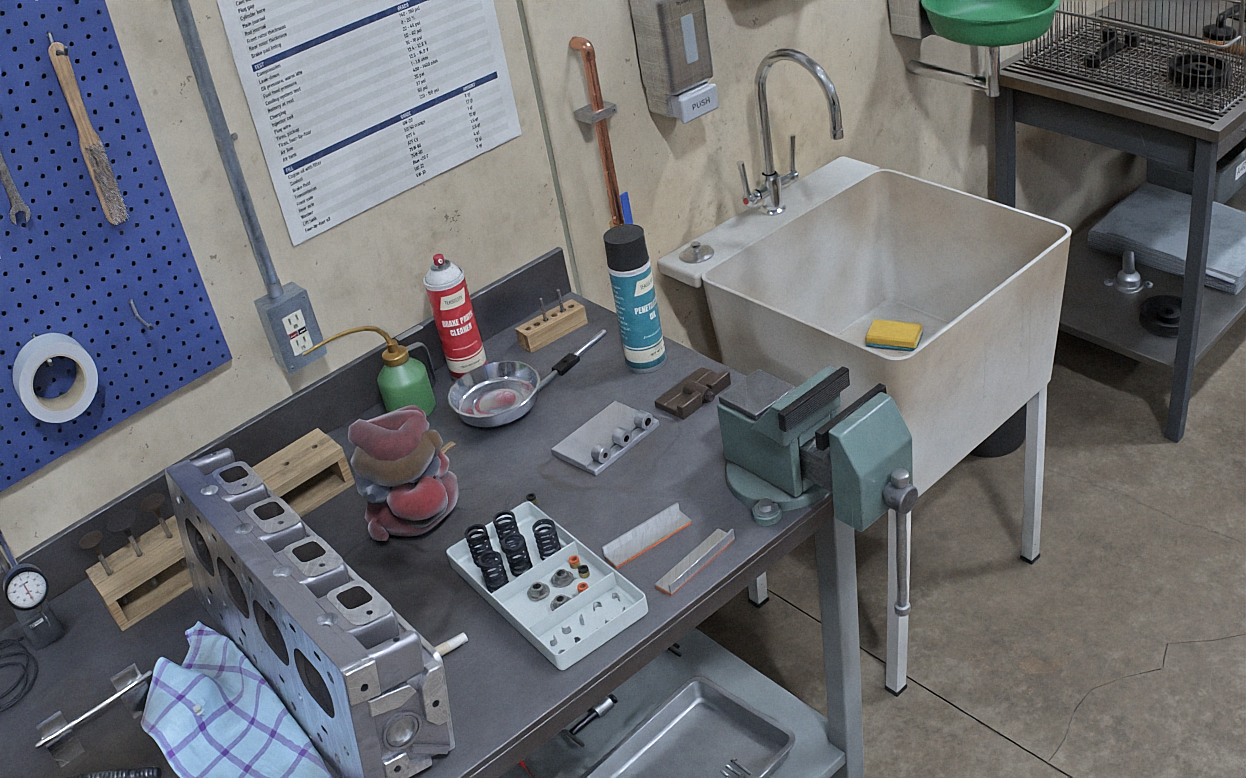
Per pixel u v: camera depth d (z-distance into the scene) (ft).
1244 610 7.859
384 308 6.295
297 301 5.723
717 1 7.099
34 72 4.509
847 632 6.116
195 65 5.024
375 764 4.022
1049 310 7.176
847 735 6.581
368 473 5.133
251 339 5.805
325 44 5.481
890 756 7.455
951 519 9.187
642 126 7.066
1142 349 9.367
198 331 5.501
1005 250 7.521
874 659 8.159
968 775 7.219
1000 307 6.685
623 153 7.043
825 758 6.682
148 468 5.643
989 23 7.392
